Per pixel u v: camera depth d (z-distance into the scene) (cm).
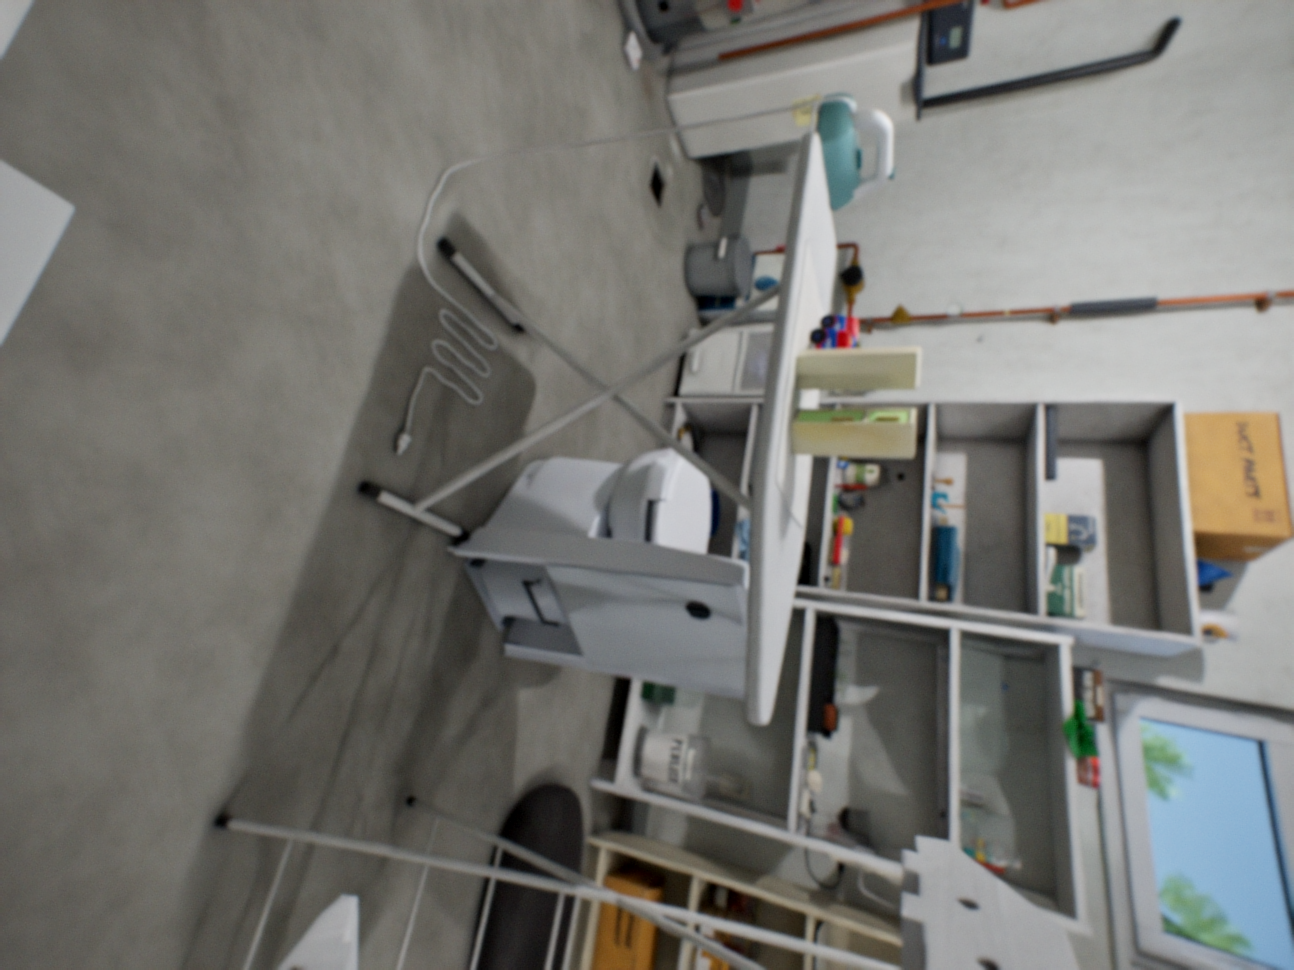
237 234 122.9
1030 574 252.5
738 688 171.0
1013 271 307.9
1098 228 301.5
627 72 260.9
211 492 120.2
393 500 154.7
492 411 191.0
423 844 174.4
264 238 127.4
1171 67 304.0
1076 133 321.0
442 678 177.0
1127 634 218.5
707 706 288.0
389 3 153.5
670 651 171.2
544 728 224.8
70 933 107.5
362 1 146.9
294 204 132.7
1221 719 235.9
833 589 274.0
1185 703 241.9
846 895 248.7
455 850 186.1
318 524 139.9
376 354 151.8
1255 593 239.2
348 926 8.5
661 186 299.1
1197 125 302.8
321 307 138.6
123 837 112.2
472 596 186.5
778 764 270.6
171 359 113.6
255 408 126.7
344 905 8.9
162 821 117.1
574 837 224.2
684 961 233.0
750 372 306.4
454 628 180.3
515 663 207.3
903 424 120.1
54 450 100.7
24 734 100.1
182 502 116.0
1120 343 281.4
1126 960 217.8
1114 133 314.5
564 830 217.9
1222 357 267.5
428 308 166.2
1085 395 278.8
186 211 115.3
